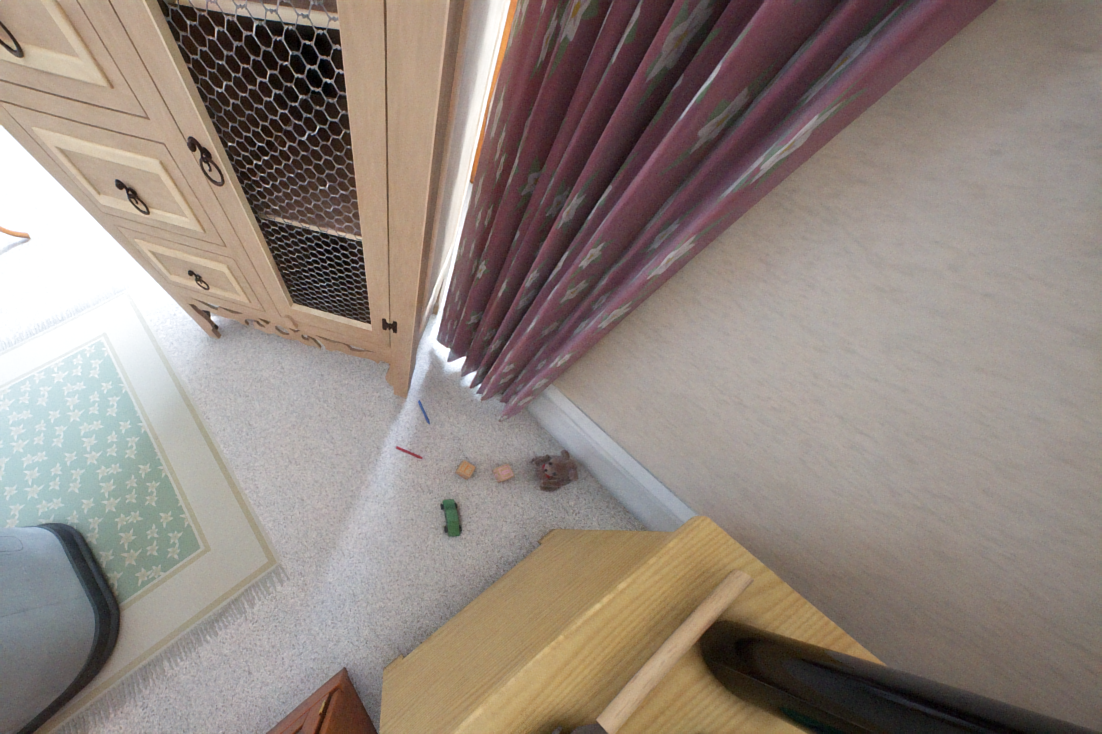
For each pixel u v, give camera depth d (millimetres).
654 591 395
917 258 321
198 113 400
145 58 371
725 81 273
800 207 351
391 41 281
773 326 415
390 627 765
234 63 493
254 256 606
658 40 289
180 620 803
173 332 1116
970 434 359
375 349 759
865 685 263
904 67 240
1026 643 430
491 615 605
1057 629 406
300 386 1006
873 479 431
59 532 853
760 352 438
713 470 585
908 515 429
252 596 811
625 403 649
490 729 364
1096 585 368
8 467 982
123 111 444
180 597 821
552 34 371
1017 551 387
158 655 785
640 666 373
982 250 300
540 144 428
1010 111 268
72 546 847
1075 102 256
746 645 334
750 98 299
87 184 598
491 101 1107
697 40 307
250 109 540
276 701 736
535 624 485
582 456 832
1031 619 414
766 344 429
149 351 1089
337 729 566
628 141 370
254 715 732
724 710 357
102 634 767
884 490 430
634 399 627
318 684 740
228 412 995
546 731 360
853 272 349
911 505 422
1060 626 403
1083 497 340
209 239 611
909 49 224
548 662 379
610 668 374
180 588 828
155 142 463
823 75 274
